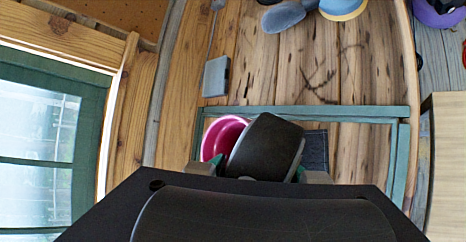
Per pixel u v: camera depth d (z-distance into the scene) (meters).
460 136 0.220
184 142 0.606
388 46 0.300
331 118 0.351
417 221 0.730
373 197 0.062
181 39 0.580
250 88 0.507
